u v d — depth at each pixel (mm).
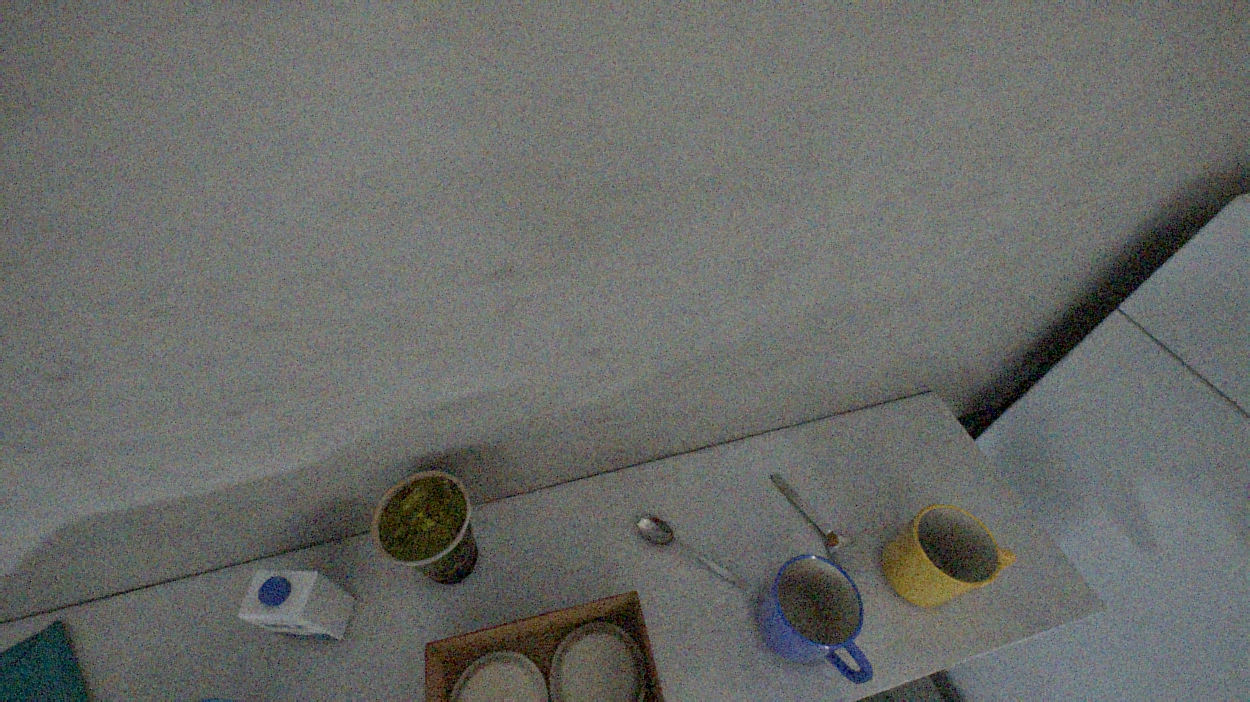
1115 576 646
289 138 273
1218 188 553
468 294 386
